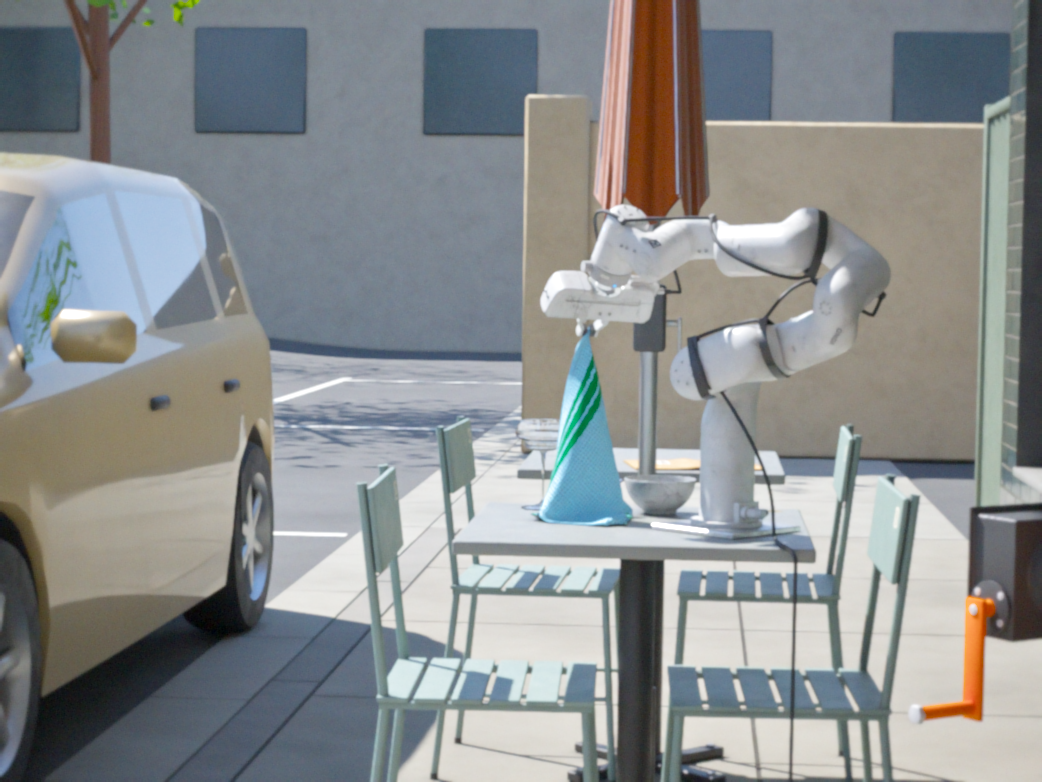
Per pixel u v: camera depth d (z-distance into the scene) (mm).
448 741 5518
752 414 3787
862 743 4087
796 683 3940
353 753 5366
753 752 5443
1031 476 7998
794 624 3577
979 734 5683
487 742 5513
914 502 3703
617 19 4493
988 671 6580
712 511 3788
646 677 3906
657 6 4431
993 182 9556
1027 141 8279
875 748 5502
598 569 8679
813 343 3625
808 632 7242
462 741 5520
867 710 3717
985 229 9630
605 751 5332
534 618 7452
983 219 9637
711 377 3689
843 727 5010
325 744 5461
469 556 9004
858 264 3596
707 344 3697
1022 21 8408
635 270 3768
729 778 5162
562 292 3837
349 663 6568
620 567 3911
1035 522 2802
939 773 5237
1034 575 2793
